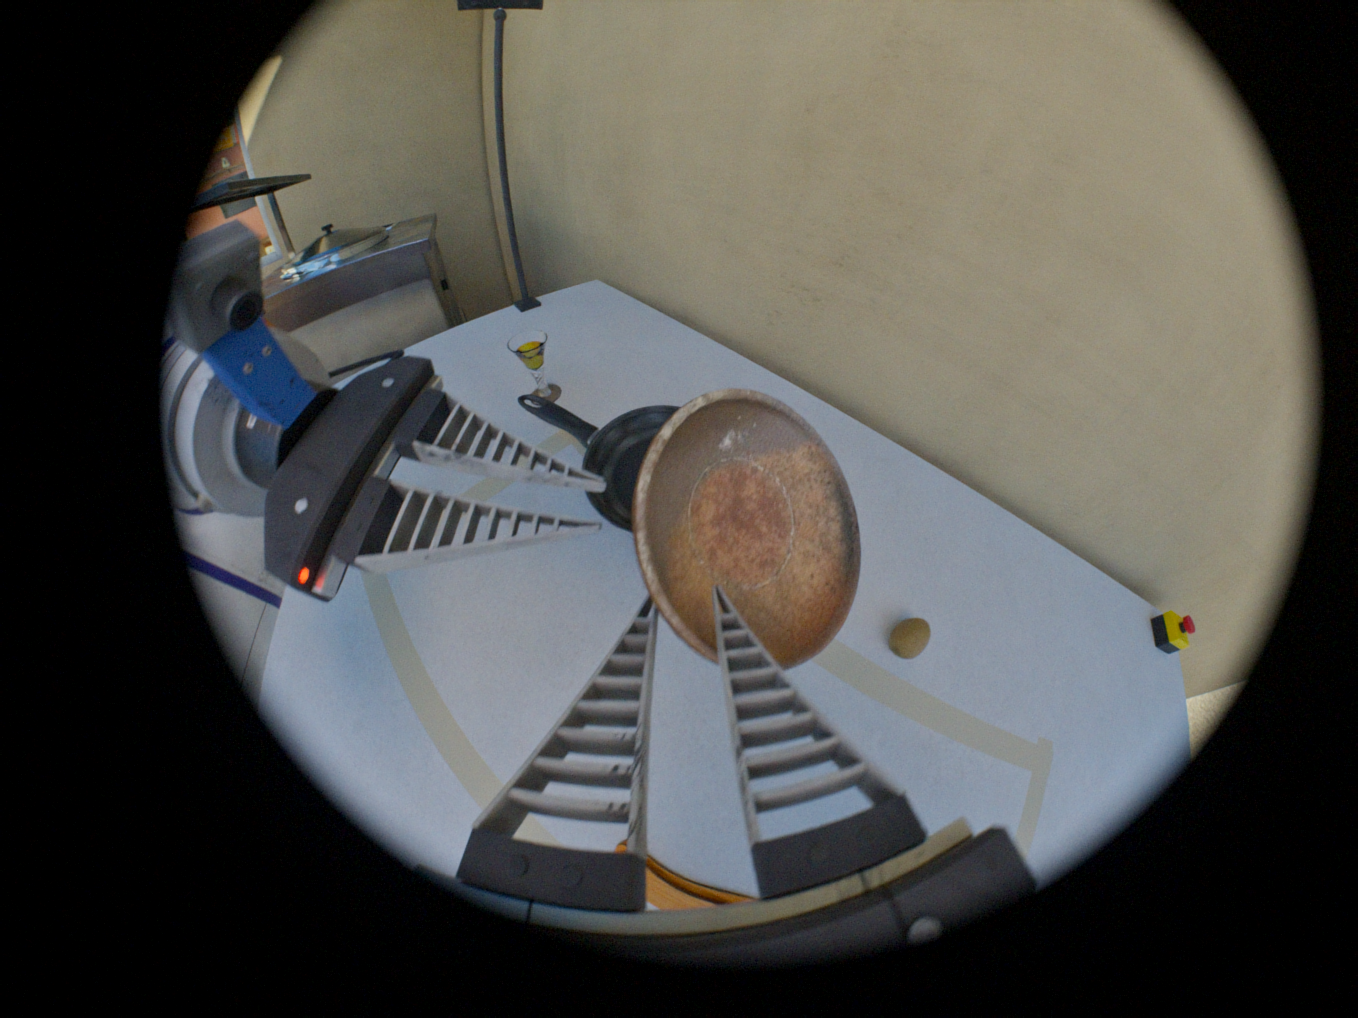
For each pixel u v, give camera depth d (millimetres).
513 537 97
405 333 609
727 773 145
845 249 446
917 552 345
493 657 173
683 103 451
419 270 566
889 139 318
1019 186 251
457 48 602
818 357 581
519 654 184
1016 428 394
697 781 136
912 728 177
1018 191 255
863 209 396
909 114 284
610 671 73
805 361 605
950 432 477
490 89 806
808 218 454
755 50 329
